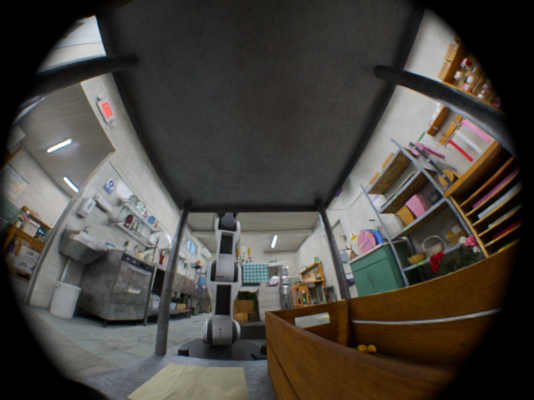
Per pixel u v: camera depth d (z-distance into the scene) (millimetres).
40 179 1652
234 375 226
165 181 517
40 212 1691
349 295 417
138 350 588
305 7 145
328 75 268
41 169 1648
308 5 140
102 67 121
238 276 769
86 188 1092
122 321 1134
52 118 1037
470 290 77
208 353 516
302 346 88
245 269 1535
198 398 128
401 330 172
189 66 239
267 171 534
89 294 853
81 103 1137
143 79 236
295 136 419
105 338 557
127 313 1041
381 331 220
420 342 124
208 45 208
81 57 451
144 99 278
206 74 262
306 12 154
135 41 157
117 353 445
